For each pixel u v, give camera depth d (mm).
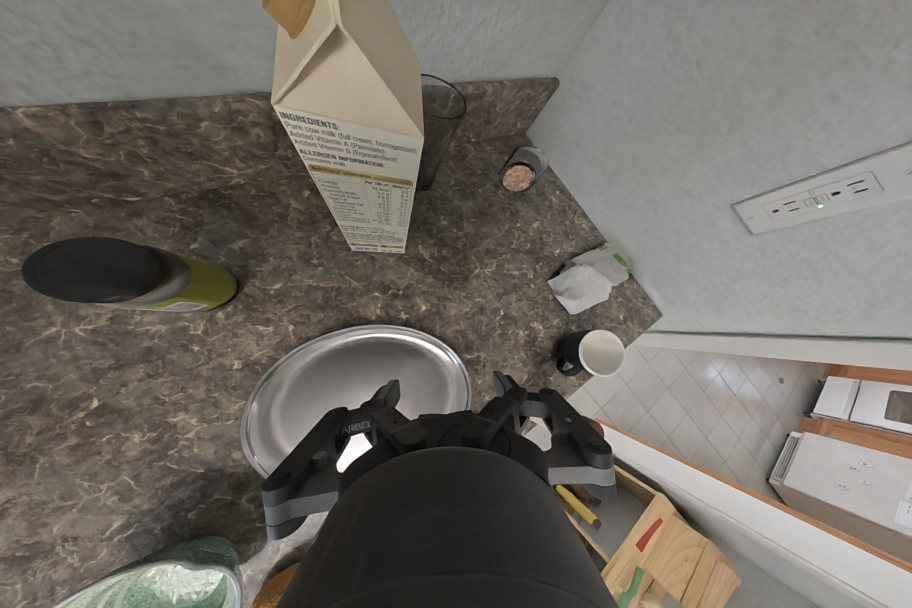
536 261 388
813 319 309
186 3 142
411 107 110
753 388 2060
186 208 246
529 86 324
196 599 187
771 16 205
